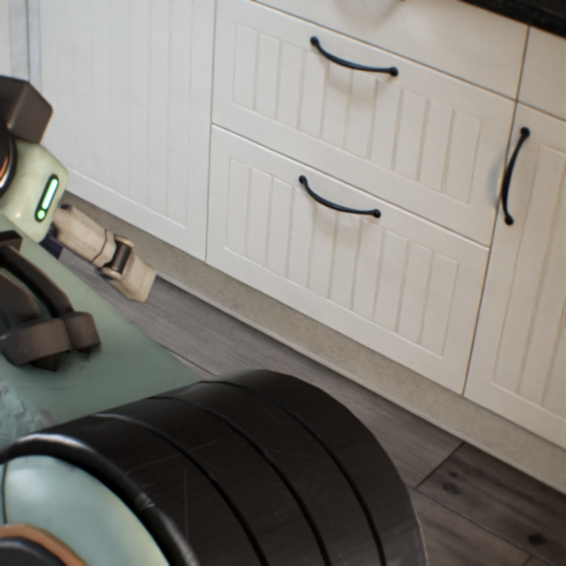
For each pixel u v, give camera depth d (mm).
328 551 201
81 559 190
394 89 2068
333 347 2529
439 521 2228
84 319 233
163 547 187
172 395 221
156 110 2453
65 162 2705
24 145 467
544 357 2107
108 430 202
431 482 2308
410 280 2226
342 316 2371
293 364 2562
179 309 2688
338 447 215
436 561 2149
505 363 2167
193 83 2357
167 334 2616
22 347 222
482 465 2352
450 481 2313
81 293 251
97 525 189
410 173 2123
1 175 457
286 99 2228
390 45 2035
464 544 2185
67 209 502
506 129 1963
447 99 2010
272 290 2462
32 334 223
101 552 188
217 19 2249
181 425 207
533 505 2272
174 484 192
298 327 2569
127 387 228
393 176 2149
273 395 222
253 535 193
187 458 198
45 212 474
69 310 236
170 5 2311
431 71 2007
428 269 2188
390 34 2025
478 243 2101
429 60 1999
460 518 2237
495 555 2167
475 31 1921
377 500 213
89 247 512
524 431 2302
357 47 2079
